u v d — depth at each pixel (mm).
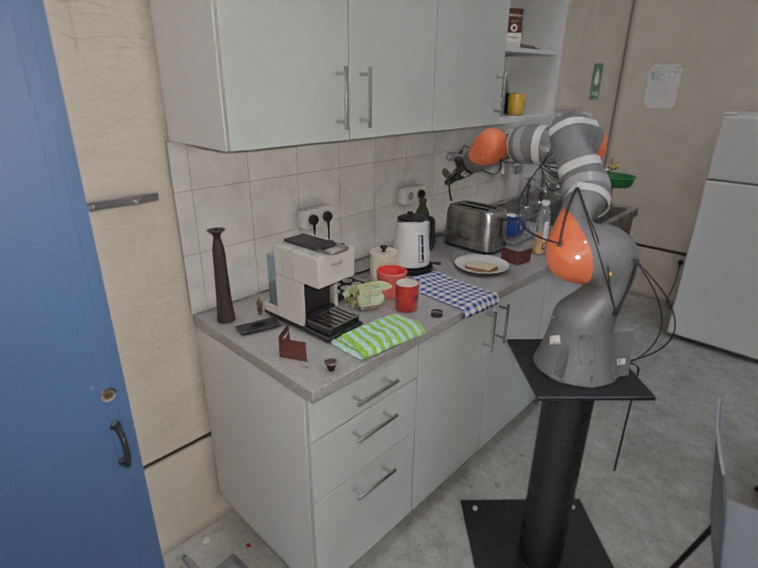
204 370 1684
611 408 2630
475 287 1832
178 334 1598
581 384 1397
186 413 1701
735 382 2870
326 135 1403
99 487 1005
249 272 1724
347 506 1519
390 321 1505
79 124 1241
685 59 3405
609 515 1981
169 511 1758
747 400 2708
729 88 3281
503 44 1918
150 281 1483
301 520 1471
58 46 1168
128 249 1411
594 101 3489
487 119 1975
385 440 1577
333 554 1533
